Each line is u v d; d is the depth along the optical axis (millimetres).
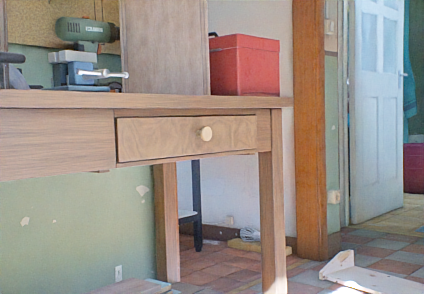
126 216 1664
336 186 2754
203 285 2298
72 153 913
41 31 1412
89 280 1563
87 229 1552
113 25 1405
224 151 1253
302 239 2677
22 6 1372
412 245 2916
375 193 3699
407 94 5003
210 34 1446
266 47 1365
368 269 2479
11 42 1350
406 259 2639
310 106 2589
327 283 2283
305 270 2481
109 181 1610
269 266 1416
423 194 4735
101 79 1580
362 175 3553
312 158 2602
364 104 3549
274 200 1392
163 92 1289
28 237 1411
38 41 1406
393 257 2679
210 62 1335
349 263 2439
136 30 1286
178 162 3342
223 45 1302
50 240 1460
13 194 1376
